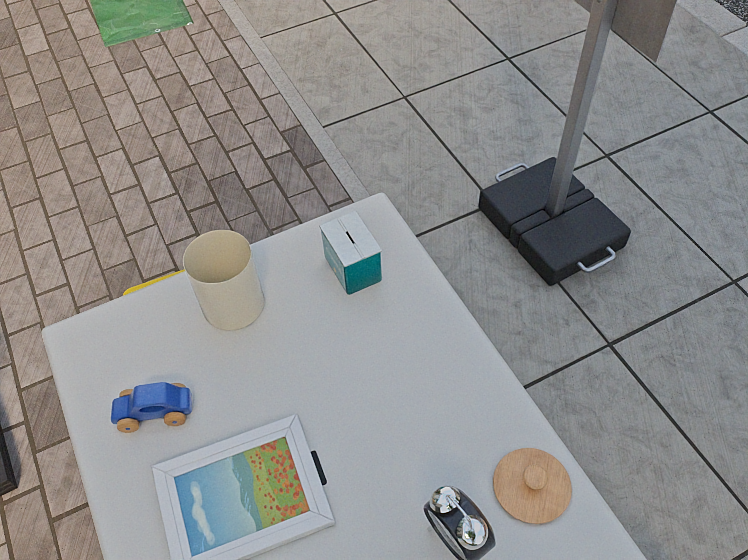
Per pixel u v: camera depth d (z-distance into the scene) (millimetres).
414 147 2553
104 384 1197
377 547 1027
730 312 2107
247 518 1047
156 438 1137
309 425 1141
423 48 2880
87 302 2209
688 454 1859
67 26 3054
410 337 1230
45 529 1803
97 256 2314
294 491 1068
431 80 2763
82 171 2541
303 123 2644
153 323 1265
